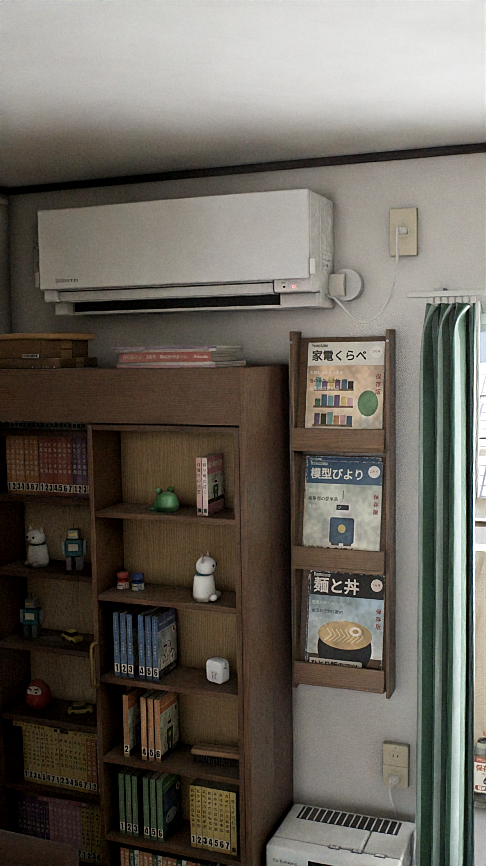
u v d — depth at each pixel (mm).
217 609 2296
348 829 2424
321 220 2324
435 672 2288
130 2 1312
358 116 1991
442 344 2226
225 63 1604
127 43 1489
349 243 2423
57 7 1325
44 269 2504
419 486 2269
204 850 2396
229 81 1714
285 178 2471
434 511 2264
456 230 2320
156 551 2513
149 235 2379
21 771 2866
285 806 2553
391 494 2390
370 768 2536
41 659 2891
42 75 1654
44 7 1324
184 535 2477
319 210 2314
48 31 1425
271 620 2413
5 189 2767
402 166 2354
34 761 2786
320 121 2031
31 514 2854
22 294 2809
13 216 2796
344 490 2452
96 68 1619
